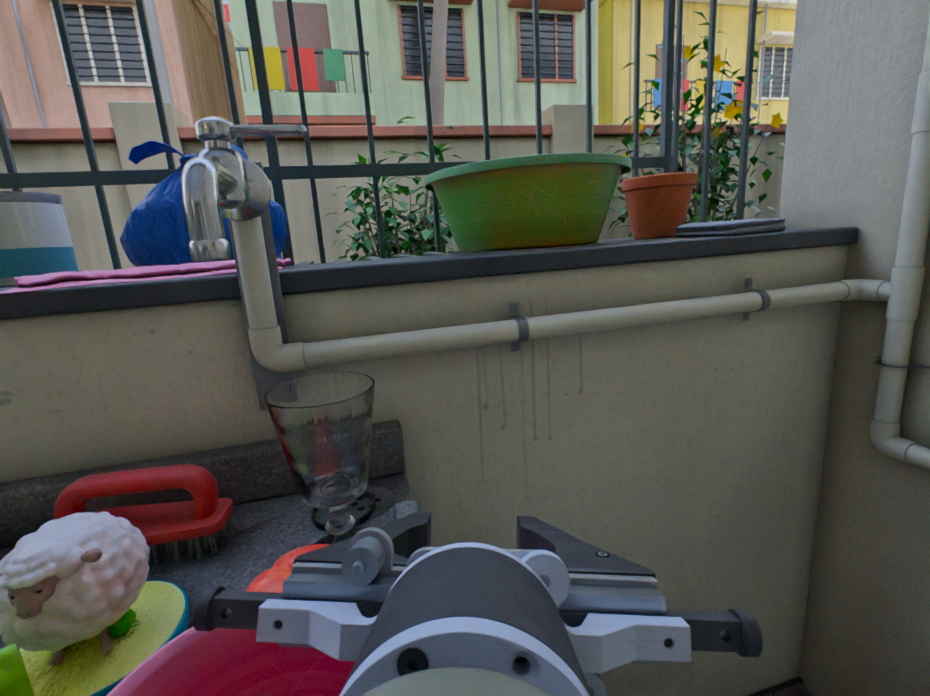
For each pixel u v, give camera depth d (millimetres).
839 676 777
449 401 564
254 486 492
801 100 725
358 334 519
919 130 558
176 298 453
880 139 628
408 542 206
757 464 721
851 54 649
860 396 692
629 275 595
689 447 678
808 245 647
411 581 119
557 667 83
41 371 446
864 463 698
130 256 672
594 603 145
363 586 149
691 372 652
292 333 500
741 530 740
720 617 144
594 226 674
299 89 801
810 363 708
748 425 700
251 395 501
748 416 696
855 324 687
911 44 583
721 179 2724
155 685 178
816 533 787
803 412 725
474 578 110
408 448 562
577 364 601
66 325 444
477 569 116
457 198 663
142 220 635
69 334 446
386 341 486
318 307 502
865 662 732
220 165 322
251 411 505
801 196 743
